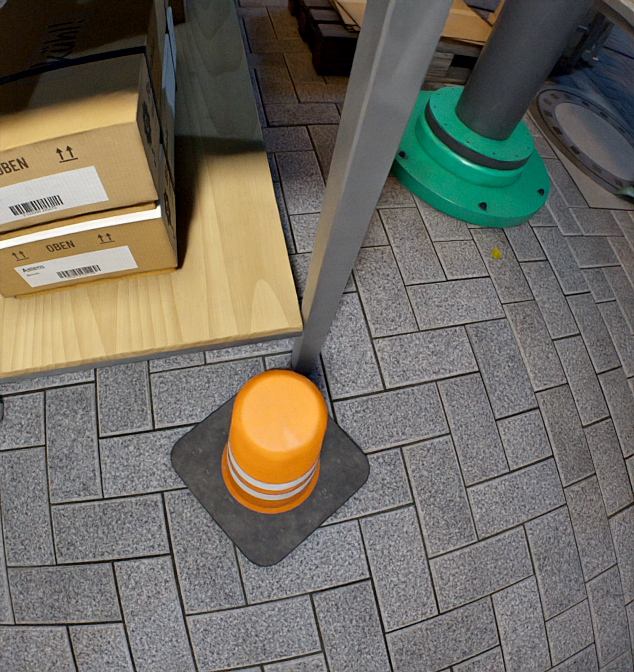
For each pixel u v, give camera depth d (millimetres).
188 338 498
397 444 706
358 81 210
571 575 639
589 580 642
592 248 981
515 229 955
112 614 530
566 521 681
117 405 664
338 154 274
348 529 638
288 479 311
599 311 902
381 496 666
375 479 676
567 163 1127
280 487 347
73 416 644
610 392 809
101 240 418
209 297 523
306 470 319
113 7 375
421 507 666
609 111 1390
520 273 898
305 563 608
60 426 633
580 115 1299
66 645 493
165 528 602
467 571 629
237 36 795
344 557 619
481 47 1089
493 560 641
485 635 585
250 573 591
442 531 653
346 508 651
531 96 745
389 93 205
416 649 567
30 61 318
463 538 651
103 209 386
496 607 607
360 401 726
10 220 342
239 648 539
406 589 609
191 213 572
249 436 230
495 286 873
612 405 796
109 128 289
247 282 539
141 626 530
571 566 646
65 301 494
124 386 679
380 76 192
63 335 476
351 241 350
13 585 513
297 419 237
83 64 319
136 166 338
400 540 641
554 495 700
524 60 655
